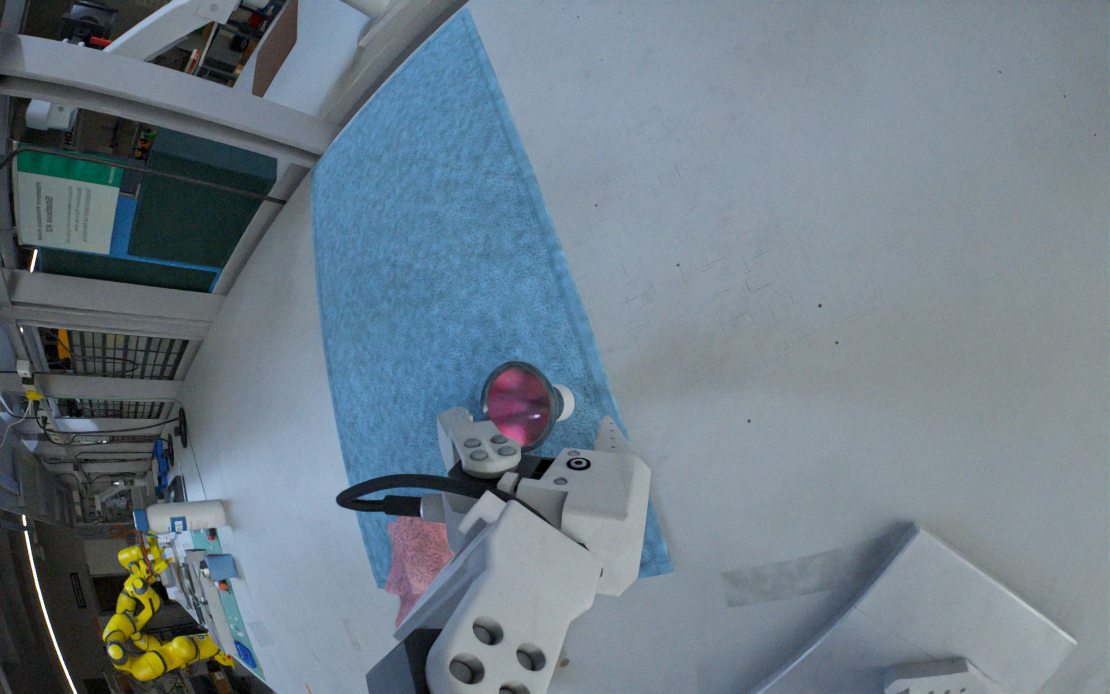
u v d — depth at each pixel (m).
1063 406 0.111
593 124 0.293
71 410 1.635
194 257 0.727
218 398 0.773
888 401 0.178
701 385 0.239
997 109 0.134
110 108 0.301
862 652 0.149
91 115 3.409
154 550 1.510
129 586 1.142
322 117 0.567
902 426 0.172
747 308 0.227
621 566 0.122
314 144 0.532
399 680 0.065
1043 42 0.098
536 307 0.303
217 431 0.777
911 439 0.168
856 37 0.185
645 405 0.257
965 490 0.144
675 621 0.229
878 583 0.154
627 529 0.119
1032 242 0.128
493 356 0.322
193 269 0.759
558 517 0.126
